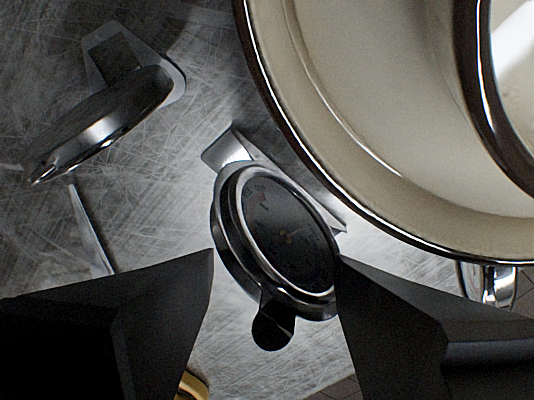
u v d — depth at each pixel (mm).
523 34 58
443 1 50
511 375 73
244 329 256
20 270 249
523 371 74
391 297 101
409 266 217
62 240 230
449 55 53
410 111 75
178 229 217
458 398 69
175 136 187
